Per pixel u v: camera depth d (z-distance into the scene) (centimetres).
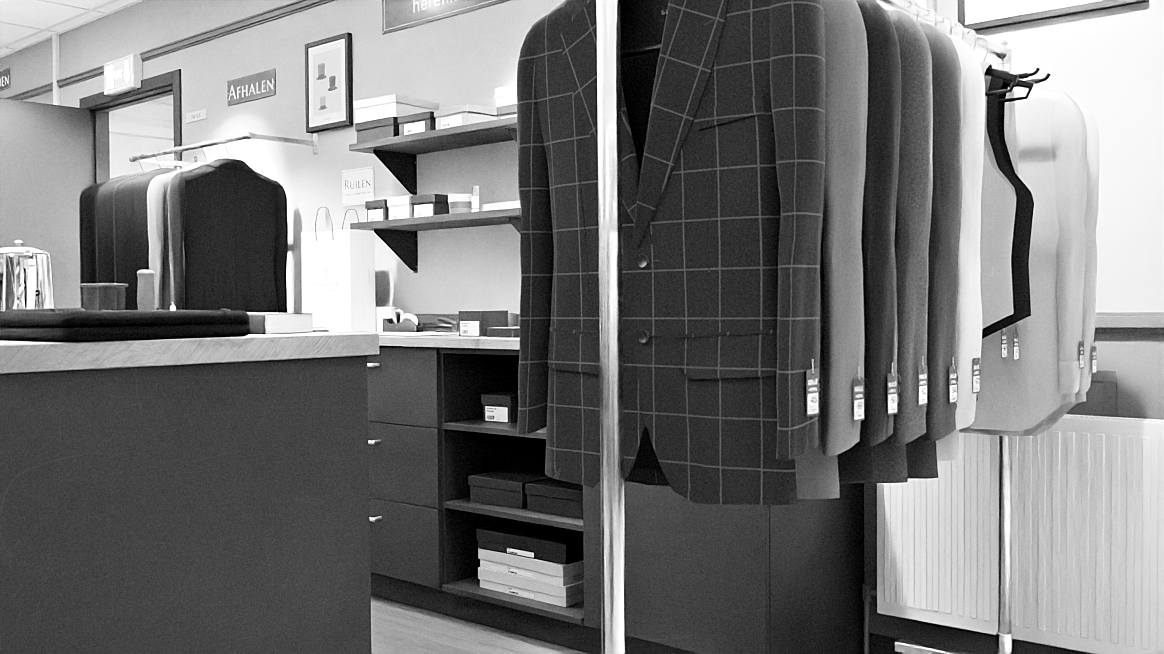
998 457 258.5
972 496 270.8
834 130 141.5
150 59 558.1
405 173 419.6
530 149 162.3
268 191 461.7
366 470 194.9
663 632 282.4
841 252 142.0
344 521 191.3
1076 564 255.1
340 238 419.7
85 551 156.1
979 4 277.0
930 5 283.7
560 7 157.9
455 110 371.9
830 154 141.7
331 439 189.1
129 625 161.2
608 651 143.0
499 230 393.7
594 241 154.8
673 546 279.7
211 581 171.5
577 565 316.5
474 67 400.5
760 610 262.9
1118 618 249.0
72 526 154.7
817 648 282.1
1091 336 228.5
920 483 279.7
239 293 451.9
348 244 416.5
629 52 153.4
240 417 175.4
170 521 166.2
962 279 173.0
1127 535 247.2
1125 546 247.9
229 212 447.6
